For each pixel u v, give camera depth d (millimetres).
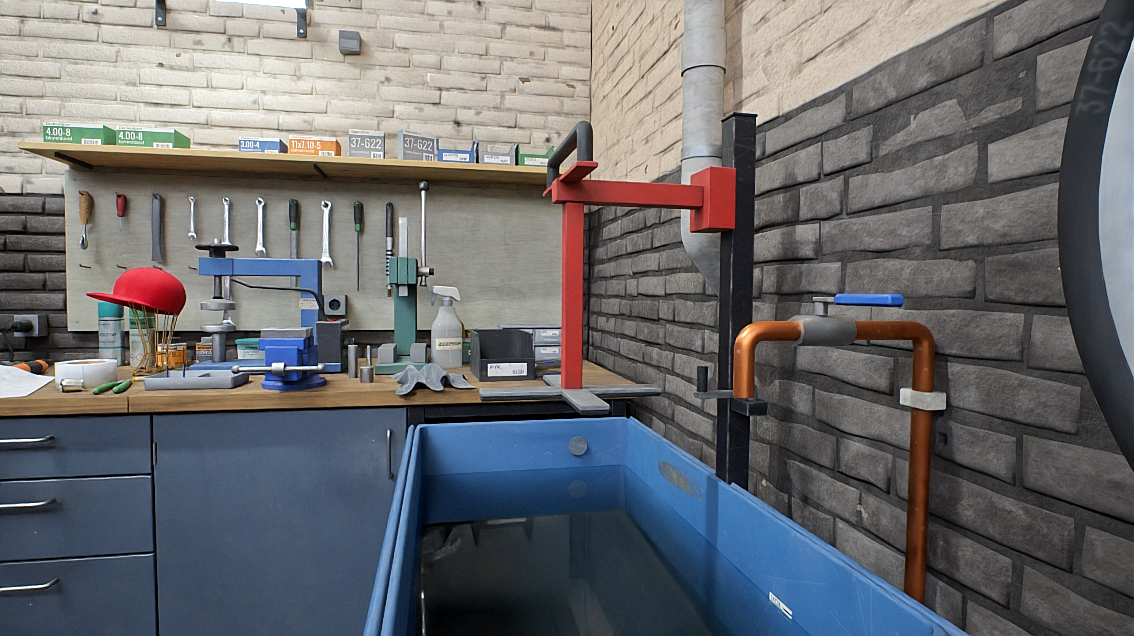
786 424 964
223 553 1358
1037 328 555
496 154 1928
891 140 739
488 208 2120
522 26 2139
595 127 2144
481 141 2126
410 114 2068
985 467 607
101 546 1303
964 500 633
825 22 862
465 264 2111
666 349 1480
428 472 1290
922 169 690
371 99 2039
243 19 1944
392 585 586
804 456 915
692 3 1095
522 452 1333
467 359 1945
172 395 1305
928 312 680
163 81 1898
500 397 849
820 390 879
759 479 1045
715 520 933
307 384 1400
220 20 1926
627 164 1781
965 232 631
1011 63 582
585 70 2193
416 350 1690
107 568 1307
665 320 1485
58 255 1858
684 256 1365
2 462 1255
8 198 1819
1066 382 530
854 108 803
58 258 1856
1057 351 535
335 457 1402
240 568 1367
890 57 737
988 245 606
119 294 1533
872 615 592
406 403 1413
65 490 1283
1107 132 409
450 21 2084
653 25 1561
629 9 1761
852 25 806
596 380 1582
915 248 703
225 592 1362
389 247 2022
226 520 1357
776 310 996
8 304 1832
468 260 2113
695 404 1305
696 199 901
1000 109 593
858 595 612
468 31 2097
